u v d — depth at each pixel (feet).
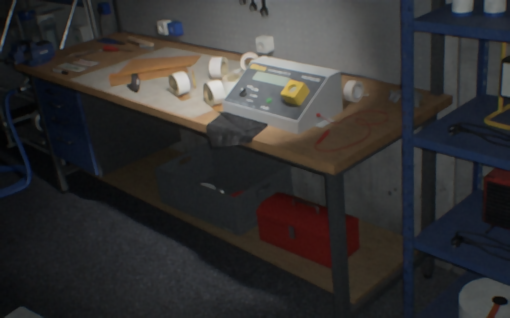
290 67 8.477
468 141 6.902
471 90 8.316
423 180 9.007
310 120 7.967
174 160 11.318
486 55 7.907
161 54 11.759
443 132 7.172
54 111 12.263
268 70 8.634
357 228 9.321
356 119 8.069
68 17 13.479
